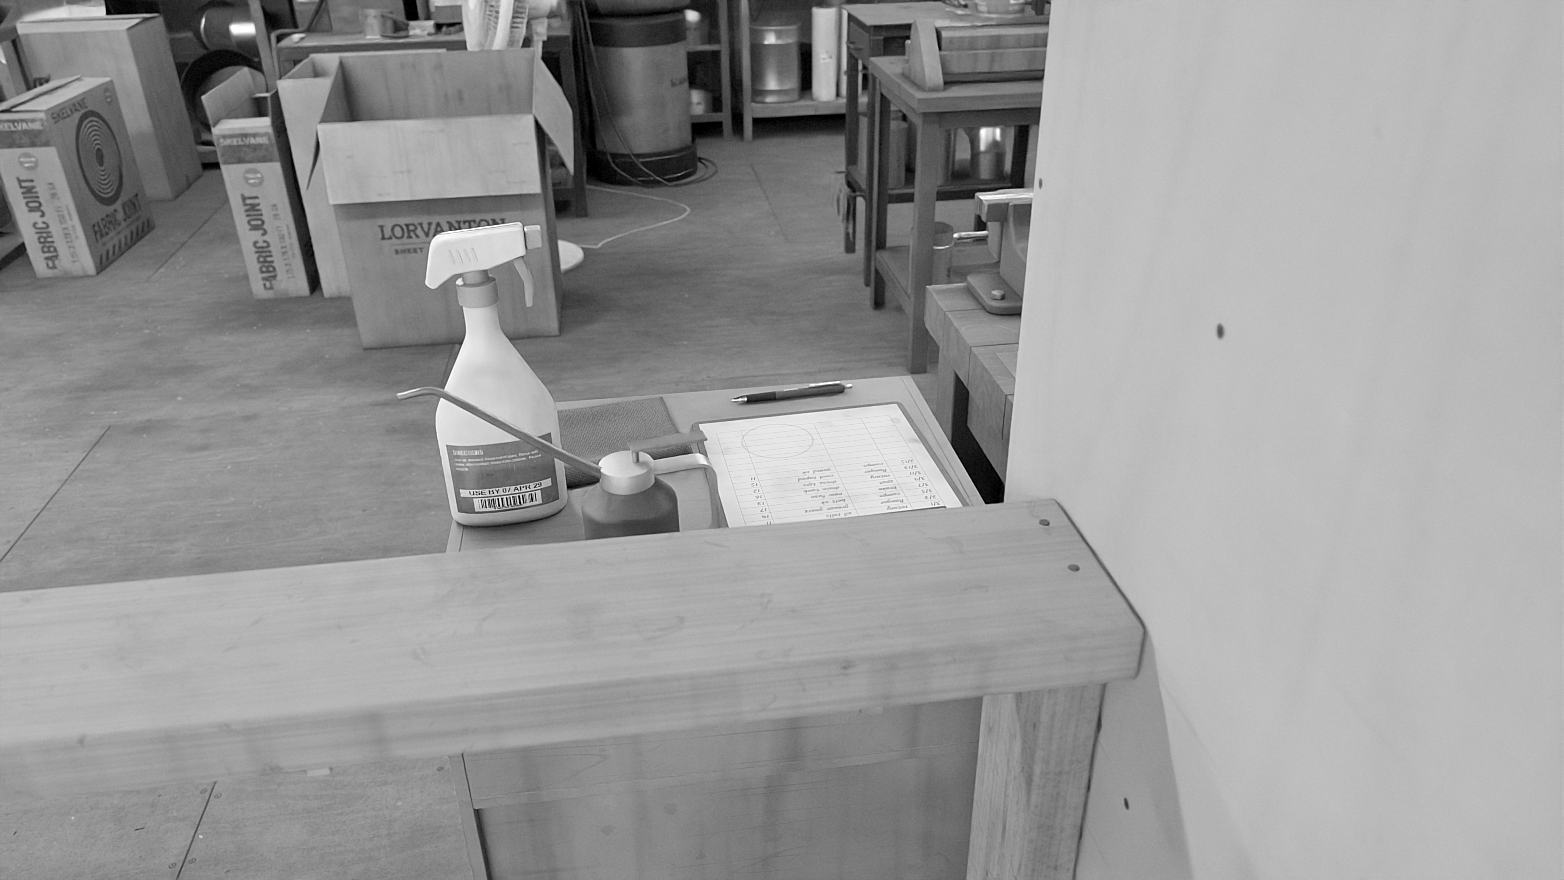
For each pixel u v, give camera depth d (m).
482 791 0.950
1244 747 0.524
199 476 2.941
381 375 3.472
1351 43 0.407
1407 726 0.407
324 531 2.698
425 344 3.663
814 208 4.921
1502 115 0.340
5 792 0.558
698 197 5.098
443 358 3.577
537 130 3.452
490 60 3.704
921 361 3.398
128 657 0.604
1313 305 0.443
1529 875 0.355
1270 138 0.462
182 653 0.606
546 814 0.988
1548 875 0.347
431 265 0.917
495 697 0.574
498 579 0.661
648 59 5.038
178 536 2.689
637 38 4.983
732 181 5.320
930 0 6.493
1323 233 0.432
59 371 3.539
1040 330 0.743
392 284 3.554
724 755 0.968
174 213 5.015
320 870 1.813
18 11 5.323
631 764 0.958
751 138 5.959
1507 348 0.346
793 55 5.837
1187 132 0.530
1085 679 0.624
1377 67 0.394
